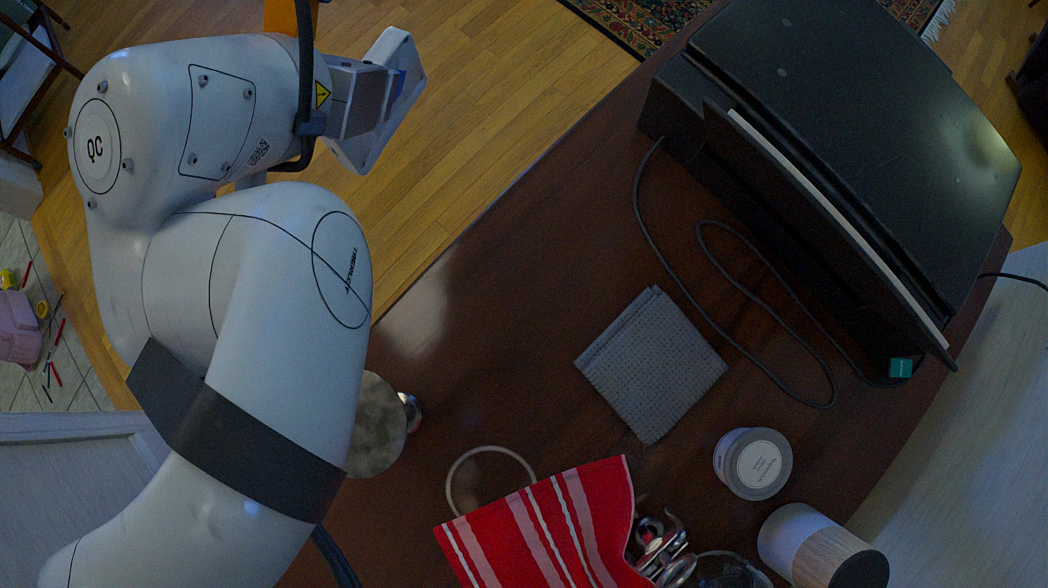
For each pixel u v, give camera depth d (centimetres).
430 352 63.1
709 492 60.7
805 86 51.7
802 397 61.5
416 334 63.4
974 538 43.1
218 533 13.2
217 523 13.2
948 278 48.9
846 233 30.8
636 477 61.1
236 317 14.8
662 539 51.6
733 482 54.8
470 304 63.8
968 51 153.8
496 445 61.7
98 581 11.1
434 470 61.4
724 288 63.7
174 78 15.9
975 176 50.5
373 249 144.6
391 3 155.2
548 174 65.7
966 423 59.8
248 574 14.3
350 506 60.8
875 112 51.4
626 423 61.5
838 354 62.5
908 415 61.3
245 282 15.4
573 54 151.6
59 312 143.8
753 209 59.8
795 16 53.0
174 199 18.3
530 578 59.5
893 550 55.4
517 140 148.1
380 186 146.9
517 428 61.9
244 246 16.2
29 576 55.1
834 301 59.9
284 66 22.7
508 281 64.1
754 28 52.6
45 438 84.9
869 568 40.9
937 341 29.9
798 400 61.5
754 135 32.1
